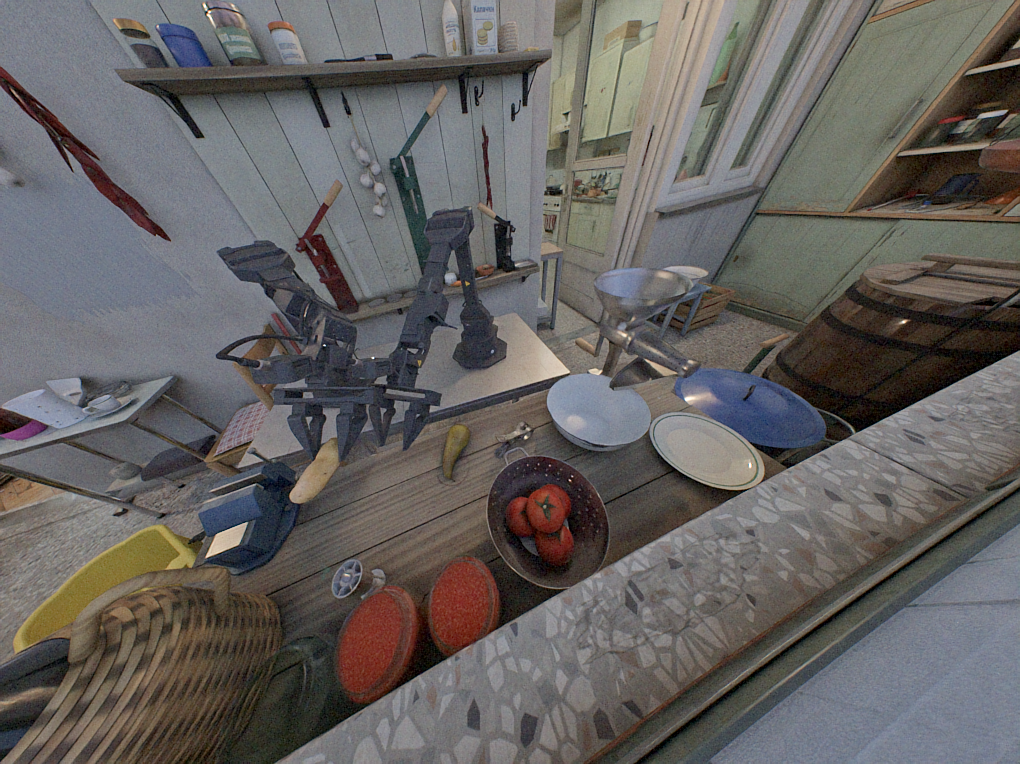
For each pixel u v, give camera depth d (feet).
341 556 1.486
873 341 2.992
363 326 4.613
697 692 0.578
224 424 4.856
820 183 5.346
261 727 1.056
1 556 4.497
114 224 2.902
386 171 3.356
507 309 5.544
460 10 2.789
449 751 0.589
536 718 0.607
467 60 2.734
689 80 4.330
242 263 1.461
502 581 1.301
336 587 1.151
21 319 3.124
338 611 1.297
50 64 2.269
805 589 0.720
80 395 3.626
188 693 0.871
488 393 2.311
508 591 1.269
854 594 0.622
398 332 4.940
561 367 2.470
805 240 5.795
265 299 3.822
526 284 5.316
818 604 0.665
